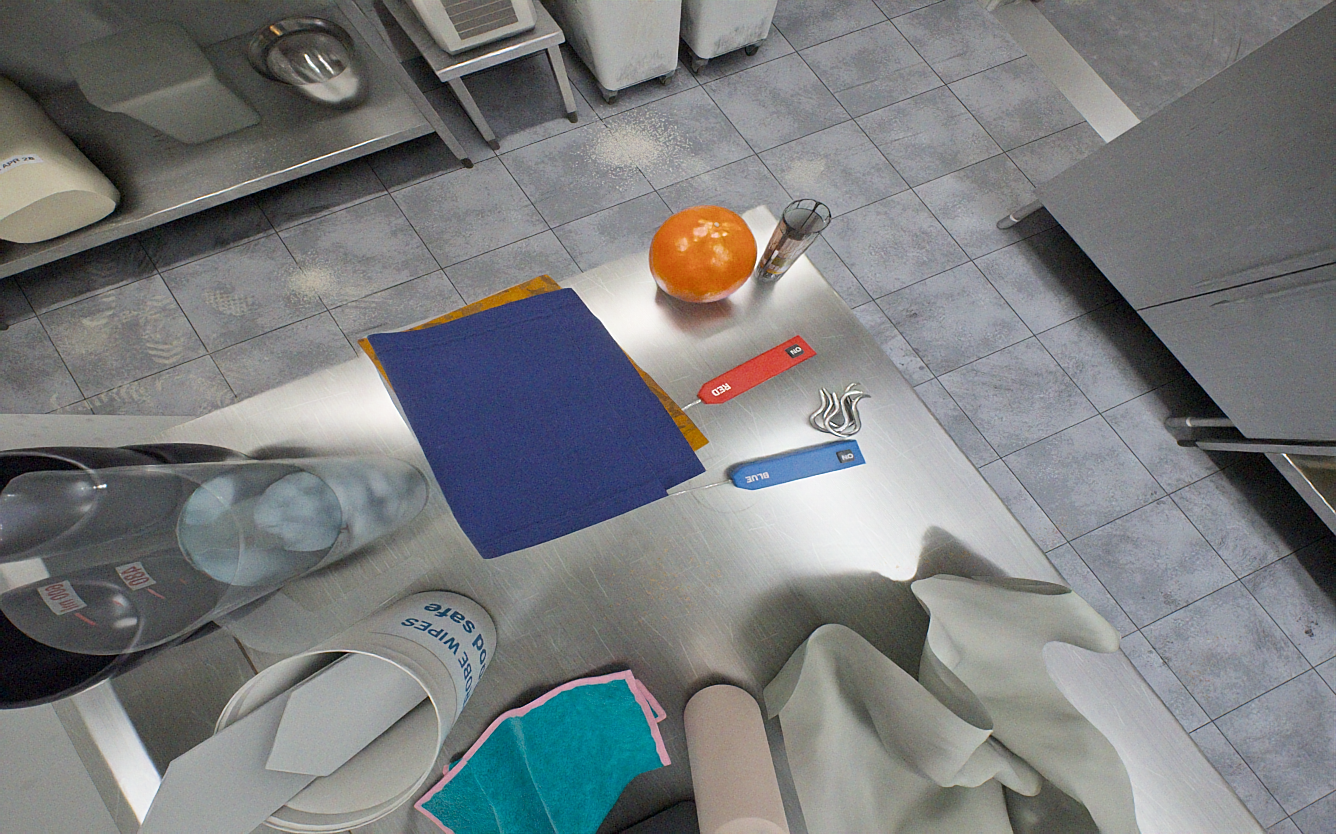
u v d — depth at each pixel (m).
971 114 1.312
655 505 0.256
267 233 1.194
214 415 0.255
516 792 0.213
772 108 1.293
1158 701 0.250
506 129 1.257
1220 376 1.008
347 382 0.260
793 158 1.274
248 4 1.016
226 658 0.230
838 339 0.273
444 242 1.207
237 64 1.042
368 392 0.259
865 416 0.267
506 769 0.218
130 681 0.194
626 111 1.277
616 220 1.231
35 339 1.137
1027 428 1.188
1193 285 0.917
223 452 0.220
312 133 1.025
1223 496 1.180
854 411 0.257
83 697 0.182
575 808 0.204
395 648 0.181
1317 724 1.110
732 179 1.259
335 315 1.170
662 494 0.246
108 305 1.155
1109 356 1.223
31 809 0.162
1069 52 1.350
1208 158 0.807
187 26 1.011
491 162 1.242
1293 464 0.993
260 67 0.934
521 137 1.255
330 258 1.191
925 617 0.252
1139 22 1.373
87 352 1.137
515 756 0.225
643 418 0.248
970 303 1.231
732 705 0.223
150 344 1.145
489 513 0.233
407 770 0.182
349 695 0.193
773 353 0.255
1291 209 0.759
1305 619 1.144
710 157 1.266
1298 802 1.084
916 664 0.249
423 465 0.255
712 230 0.194
